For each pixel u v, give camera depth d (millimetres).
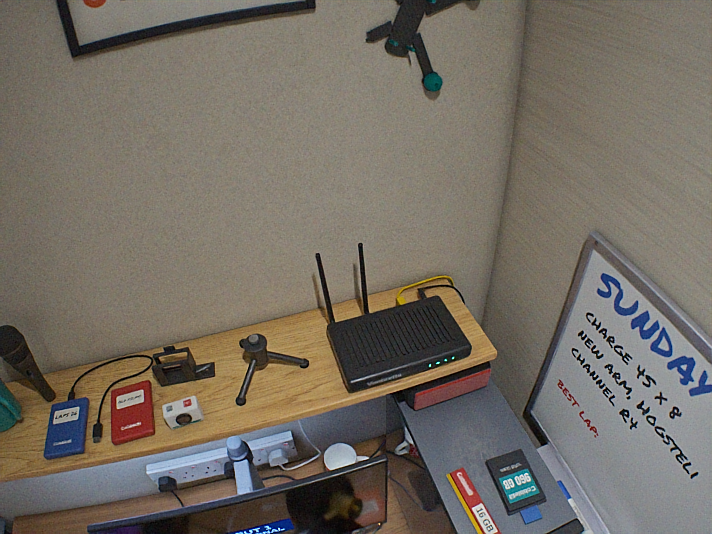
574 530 609
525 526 628
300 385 725
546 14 577
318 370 747
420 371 722
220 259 733
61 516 1041
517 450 725
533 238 773
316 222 748
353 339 754
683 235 453
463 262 912
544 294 776
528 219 775
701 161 405
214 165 633
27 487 954
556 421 791
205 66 545
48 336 712
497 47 646
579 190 623
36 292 655
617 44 472
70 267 651
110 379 745
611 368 614
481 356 747
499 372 1017
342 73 607
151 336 785
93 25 462
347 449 1144
